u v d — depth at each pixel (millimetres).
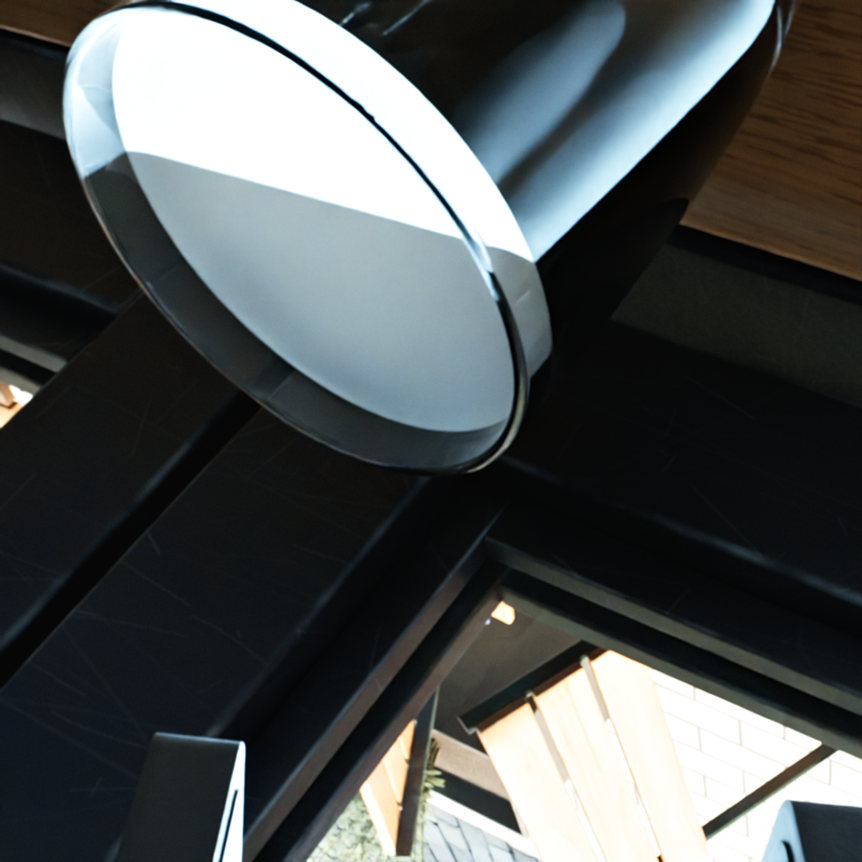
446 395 217
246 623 262
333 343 222
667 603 273
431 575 280
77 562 274
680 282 327
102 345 310
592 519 283
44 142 359
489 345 201
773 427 284
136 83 196
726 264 315
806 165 282
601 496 276
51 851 236
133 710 252
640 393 291
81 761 246
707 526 270
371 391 227
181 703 252
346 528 274
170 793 62
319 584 267
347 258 203
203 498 281
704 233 317
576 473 279
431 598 277
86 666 258
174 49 186
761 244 305
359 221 194
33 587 270
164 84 193
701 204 305
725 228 307
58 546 276
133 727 250
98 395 301
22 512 282
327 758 263
